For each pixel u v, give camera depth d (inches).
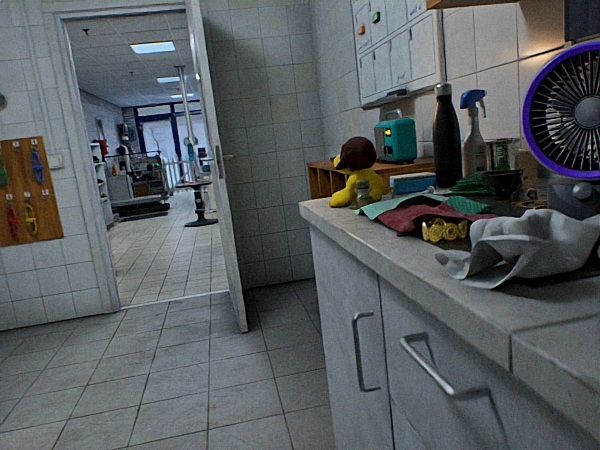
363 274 33.09
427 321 23.05
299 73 134.76
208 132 113.42
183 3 126.53
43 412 84.49
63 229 130.31
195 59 117.10
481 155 48.40
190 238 237.56
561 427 14.15
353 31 95.32
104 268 133.84
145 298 145.48
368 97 92.92
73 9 121.81
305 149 138.51
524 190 40.54
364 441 40.67
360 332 36.38
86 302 134.49
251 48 131.41
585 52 21.63
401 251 25.90
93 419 80.12
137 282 165.52
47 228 129.02
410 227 28.26
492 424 18.24
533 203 34.04
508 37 49.23
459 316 17.89
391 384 30.45
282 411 75.53
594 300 16.36
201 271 169.72
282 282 143.70
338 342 45.37
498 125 53.22
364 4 87.48
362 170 44.58
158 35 233.53
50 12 121.08
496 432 18.03
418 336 23.29
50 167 126.14
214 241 222.11
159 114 539.47
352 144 44.16
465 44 57.34
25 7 120.27
